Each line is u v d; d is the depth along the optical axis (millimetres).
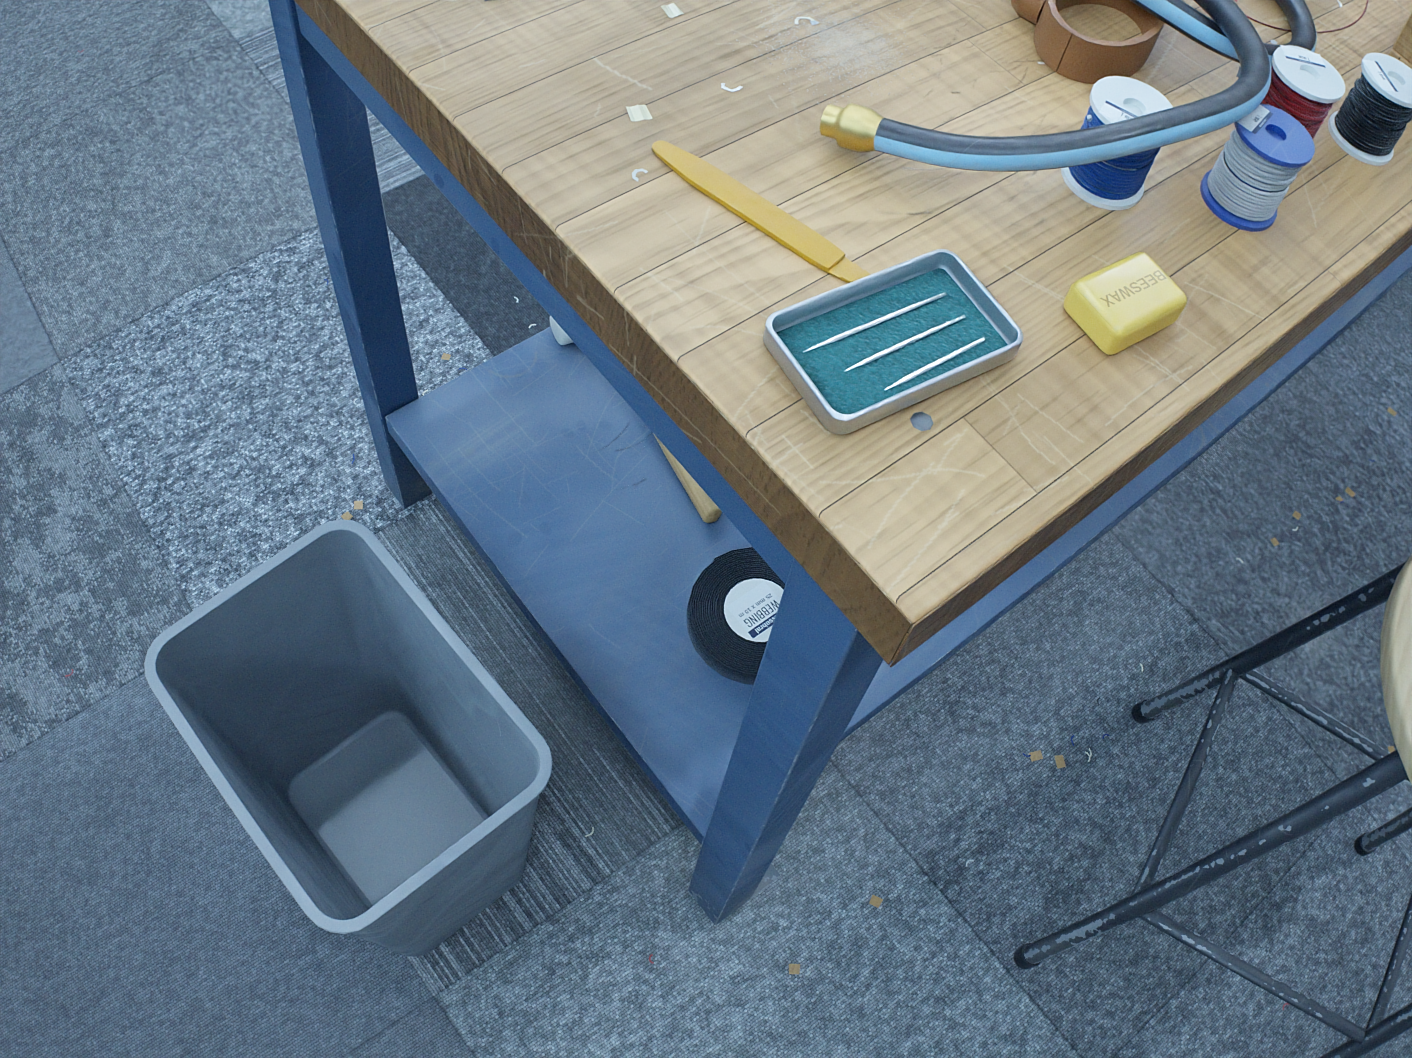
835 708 700
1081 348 513
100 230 1646
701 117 568
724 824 974
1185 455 1334
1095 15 647
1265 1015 1203
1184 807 1087
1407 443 1635
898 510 463
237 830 1233
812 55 600
